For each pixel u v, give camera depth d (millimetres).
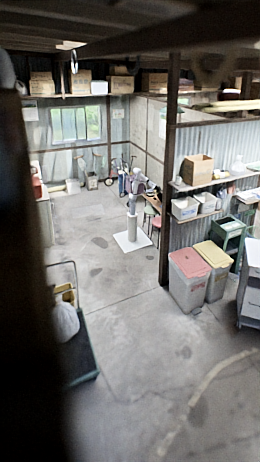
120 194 5338
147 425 1971
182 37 1132
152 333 2653
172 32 1197
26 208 403
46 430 319
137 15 1515
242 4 822
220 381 2255
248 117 2984
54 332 437
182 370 2333
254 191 3176
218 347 2529
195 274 2666
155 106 4723
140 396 2144
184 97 6421
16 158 619
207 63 3286
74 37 2529
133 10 1659
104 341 2569
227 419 2011
